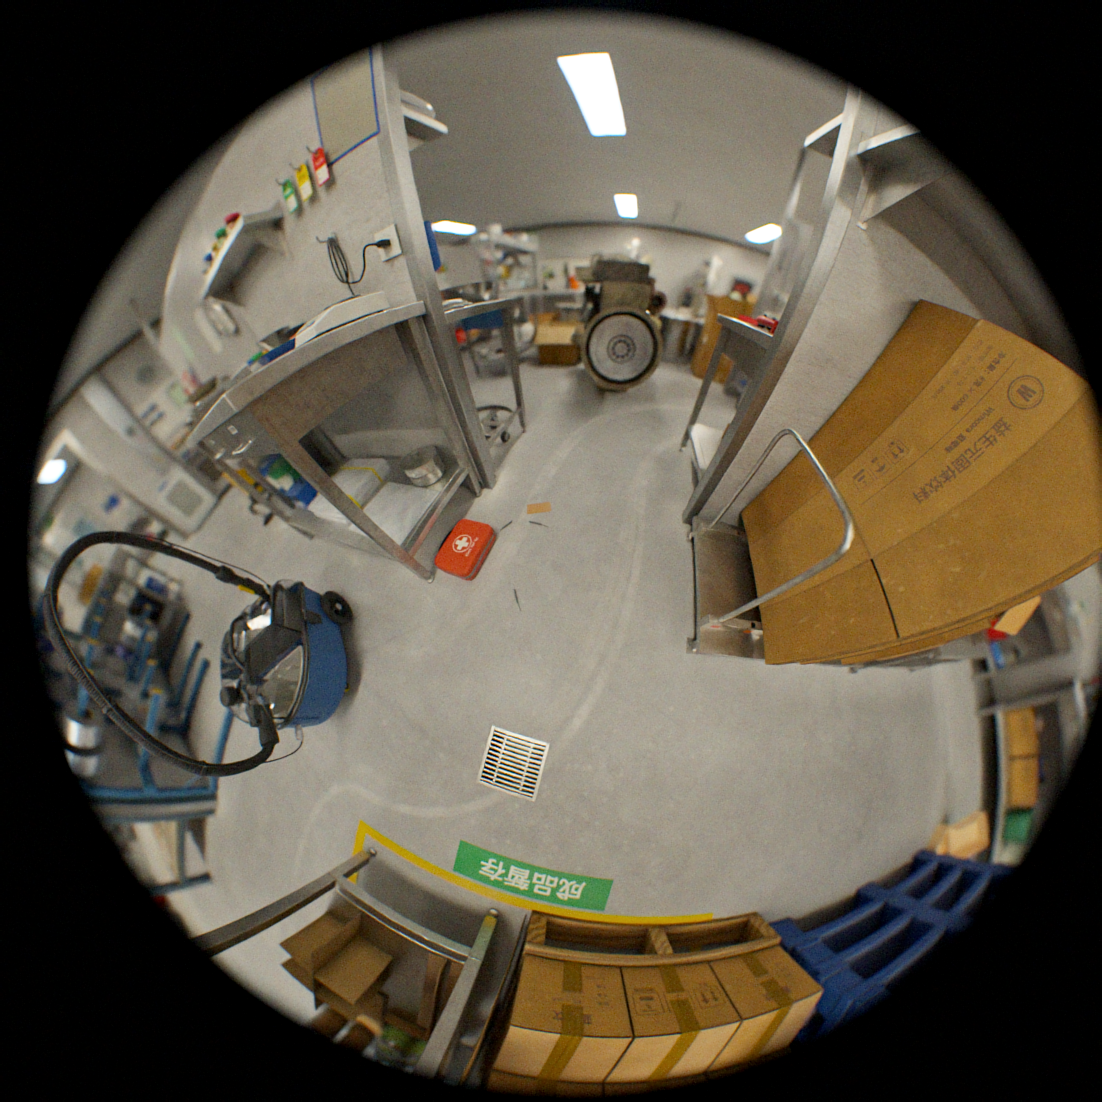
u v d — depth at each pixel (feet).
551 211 6.762
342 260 0.880
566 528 3.342
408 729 1.920
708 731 1.946
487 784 1.701
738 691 2.140
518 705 2.148
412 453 2.673
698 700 2.131
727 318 2.030
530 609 2.713
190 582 2.530
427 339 1.737
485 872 1.174
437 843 1.293
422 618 2.613
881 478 0.954
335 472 3.347
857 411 1.111
